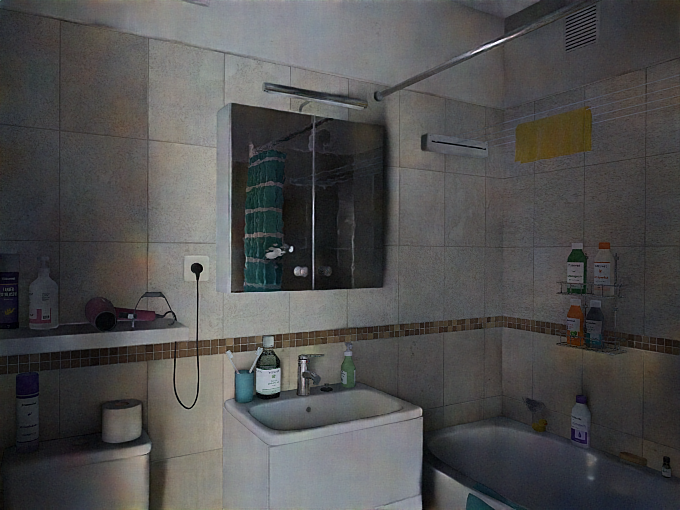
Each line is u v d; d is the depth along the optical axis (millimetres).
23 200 1509
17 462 1363
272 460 1452
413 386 2245
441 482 1850
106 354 1626
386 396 1866
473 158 2412
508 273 2487
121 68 1640
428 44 2280
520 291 2425
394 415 1653
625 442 1987
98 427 1616
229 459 1754
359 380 2104
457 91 2368
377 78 2144
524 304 2405
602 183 2071
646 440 1918
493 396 2495
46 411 1543
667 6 1860
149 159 1686
